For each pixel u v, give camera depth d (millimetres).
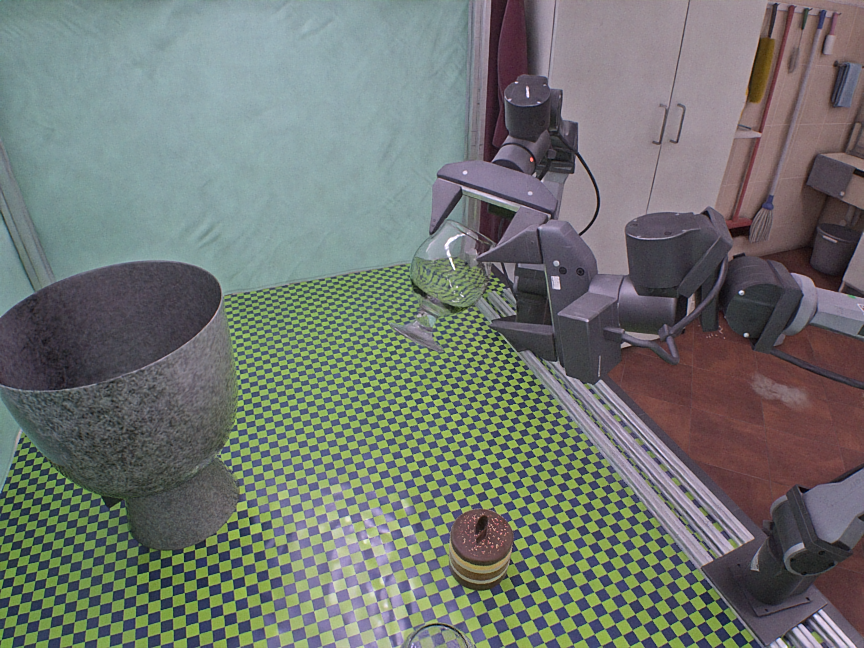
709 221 423
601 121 1685
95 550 725
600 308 430
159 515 710
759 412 2076
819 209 3316
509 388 1046
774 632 604
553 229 491
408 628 649
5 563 694
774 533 625
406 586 698
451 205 652
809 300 415
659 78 1675
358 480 851
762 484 1765
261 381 1056
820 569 561
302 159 1228
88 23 922
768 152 2835
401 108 1251
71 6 896
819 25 2433
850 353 2420
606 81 1611
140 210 1146
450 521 787
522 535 766
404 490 835
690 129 1840
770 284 408
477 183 652
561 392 1011
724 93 1808
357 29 1118
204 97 1078
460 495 828
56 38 915
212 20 1003
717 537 737
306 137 1204
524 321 1133
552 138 914
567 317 434
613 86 1630
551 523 784
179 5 969
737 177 2847
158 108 1054
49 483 822
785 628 608
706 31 1640
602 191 1844
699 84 1747
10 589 662
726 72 1761
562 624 653
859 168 2985
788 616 621
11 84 921
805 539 551
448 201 648
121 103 1019
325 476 857
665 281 432
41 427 519
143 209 1148
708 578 678
